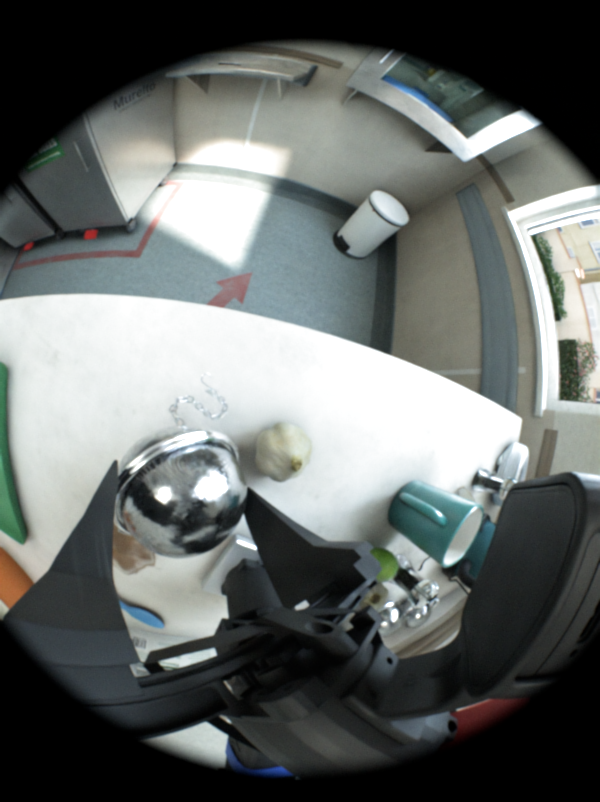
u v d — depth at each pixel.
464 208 0.571
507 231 0.417
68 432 0.113
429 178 0.609
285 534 0.104
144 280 0.782
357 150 0.561
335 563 0.088
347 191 0.906
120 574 0.131
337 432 0.200
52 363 0.101
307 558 0.095
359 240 0.996
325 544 0.099
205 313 0.151
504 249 0.463
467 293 0.688
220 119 0.330
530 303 0.417
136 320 0.131
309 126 0.430
